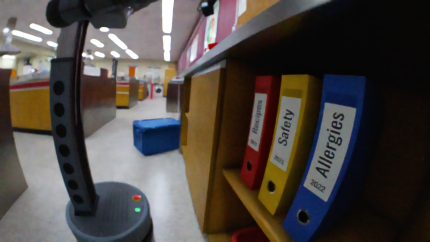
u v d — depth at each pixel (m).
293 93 0.277
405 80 0.147
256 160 0.396
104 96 2.393
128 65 9.883
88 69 1.989
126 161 1.400
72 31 0.320
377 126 0.210
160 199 0.965
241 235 0.490
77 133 0.440
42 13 1.557
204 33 2.698
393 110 0.225
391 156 0.223
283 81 0.305
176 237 0.671
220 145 0.511
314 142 0.224
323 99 0.208
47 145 1.243
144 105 5.628
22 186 0.473
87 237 0.348
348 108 0.163
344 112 0.170
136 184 1.078
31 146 1.065
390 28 0.067
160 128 1.669
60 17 0.138
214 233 0.615
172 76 10.454
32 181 0.623
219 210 0.582
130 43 5.910
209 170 0.549
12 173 0.392
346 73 0.317
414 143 0.148
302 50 0.263
